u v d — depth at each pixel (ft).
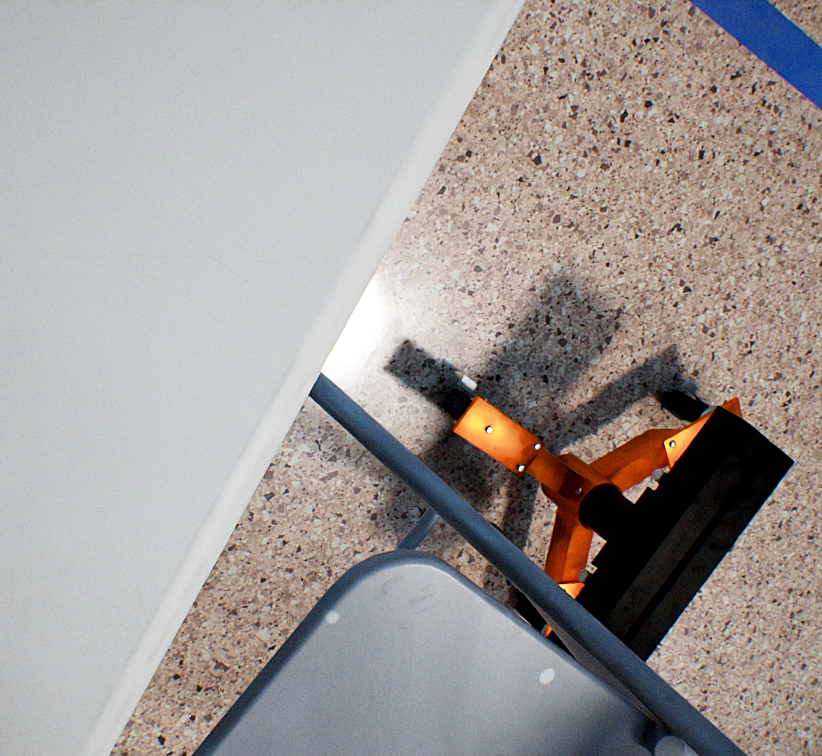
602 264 3.985
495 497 4.127
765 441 3.468
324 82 0.834
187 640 3.796
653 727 2.613
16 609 0.870
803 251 4.345
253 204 0.842
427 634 2.260
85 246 0.802
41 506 0.852
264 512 3.757
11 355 0.806
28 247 0.787
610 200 3.912
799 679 5.172
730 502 3.501
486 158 3.666
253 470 0.921
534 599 2.739
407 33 0.848
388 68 0.851
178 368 0.860
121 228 0.809
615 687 2.833
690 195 4.043
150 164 0.802
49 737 0.918
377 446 2.976
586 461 4.246
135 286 0.826
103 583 0.893
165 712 3.852
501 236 3.783
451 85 0.878
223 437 0.894
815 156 4.218
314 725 2.219
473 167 3.657
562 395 4.100
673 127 3.920
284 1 0.803
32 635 0.883
